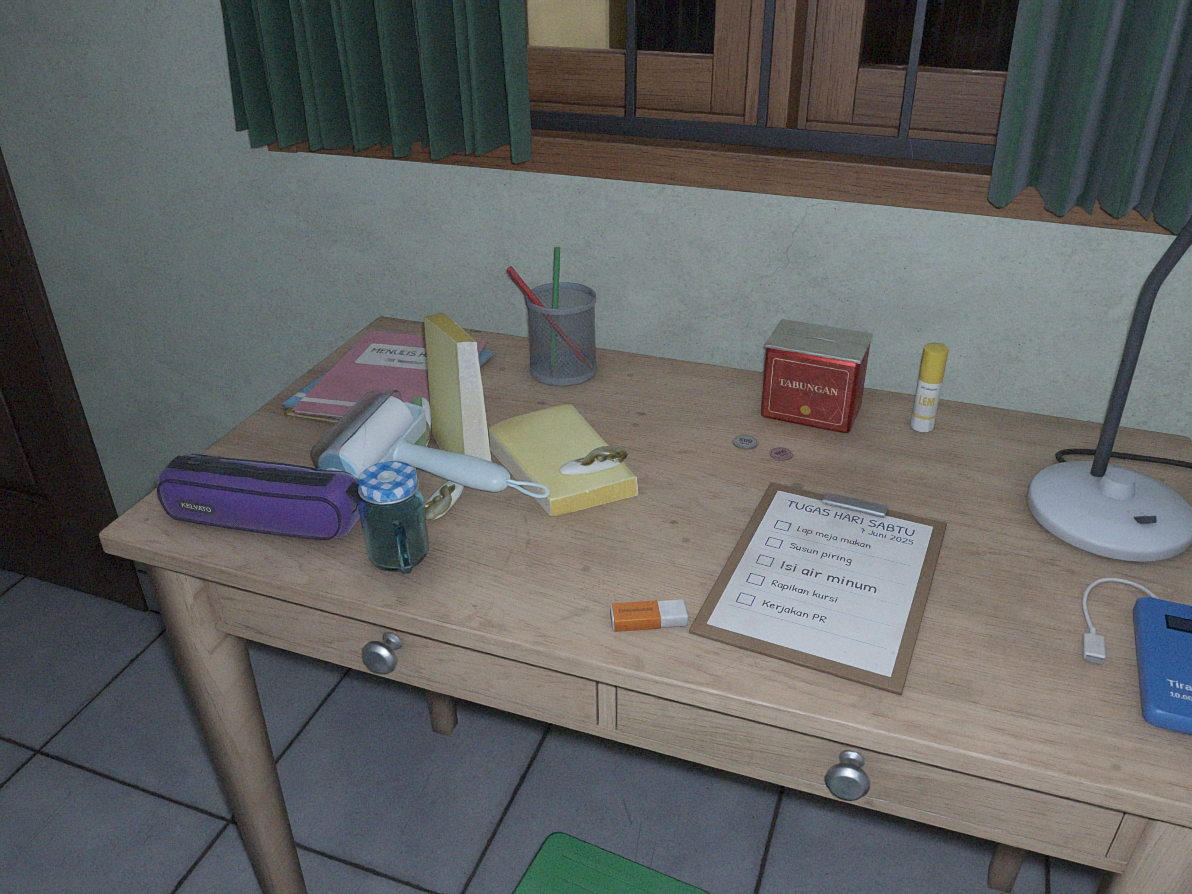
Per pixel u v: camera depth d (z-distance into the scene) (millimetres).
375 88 1119
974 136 1083
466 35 1029
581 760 1608
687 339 1216
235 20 1112
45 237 1516
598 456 954
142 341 1556
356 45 1080
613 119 1117
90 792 1560
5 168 1469
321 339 1423
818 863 1436
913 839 1467
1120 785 654
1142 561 852
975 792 747
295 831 1496
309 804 1539
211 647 992
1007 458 1006
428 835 1488
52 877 1427
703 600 825
